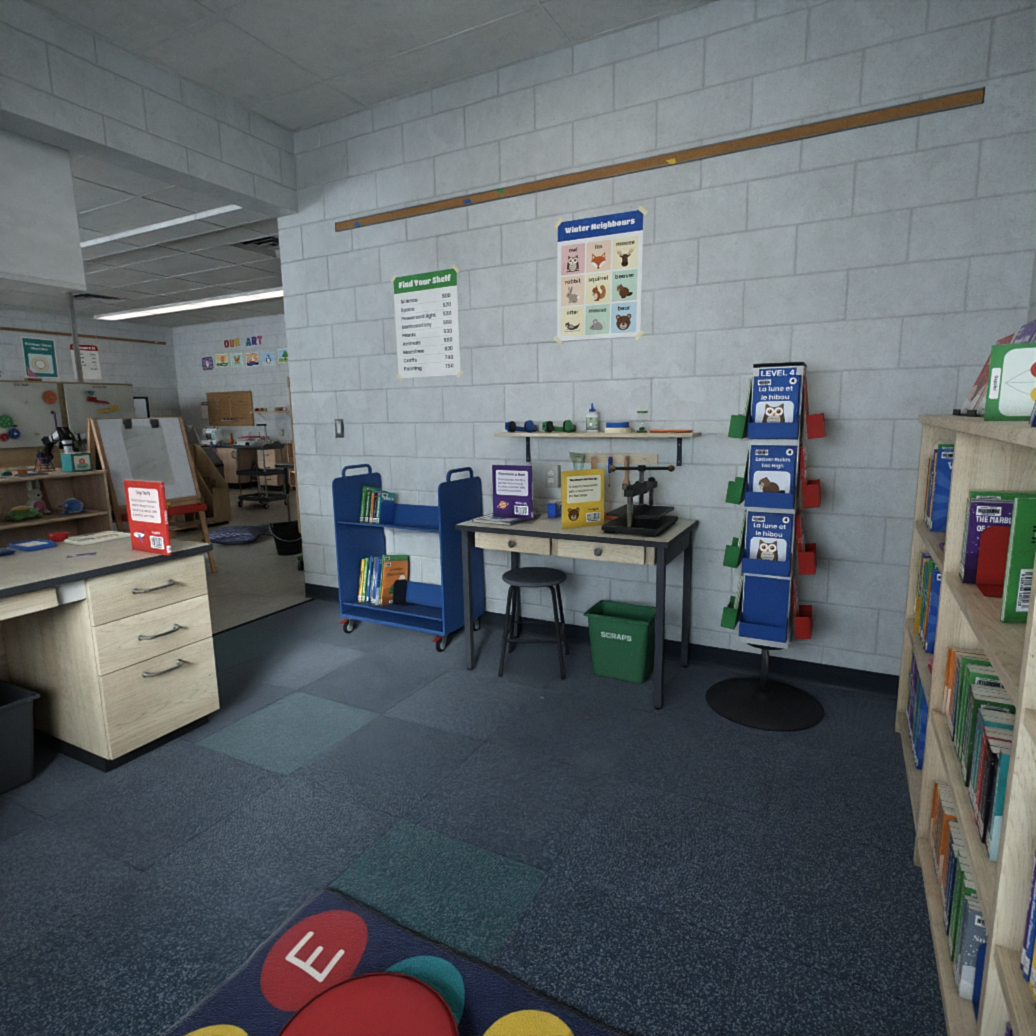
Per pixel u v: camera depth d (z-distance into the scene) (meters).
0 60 2.426
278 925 1.512
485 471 3.417
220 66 2.976
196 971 1.390
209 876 1.677
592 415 2.954
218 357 11.162
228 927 1.508
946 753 1.396
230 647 3.337
